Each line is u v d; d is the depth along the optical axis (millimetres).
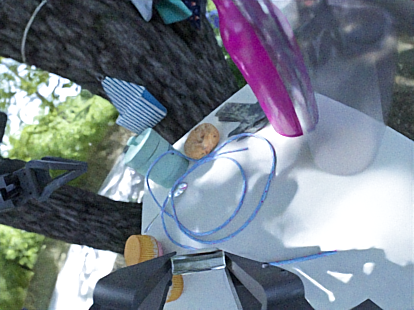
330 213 132
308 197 156
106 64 481
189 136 350
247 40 120
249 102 339
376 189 111
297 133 201
